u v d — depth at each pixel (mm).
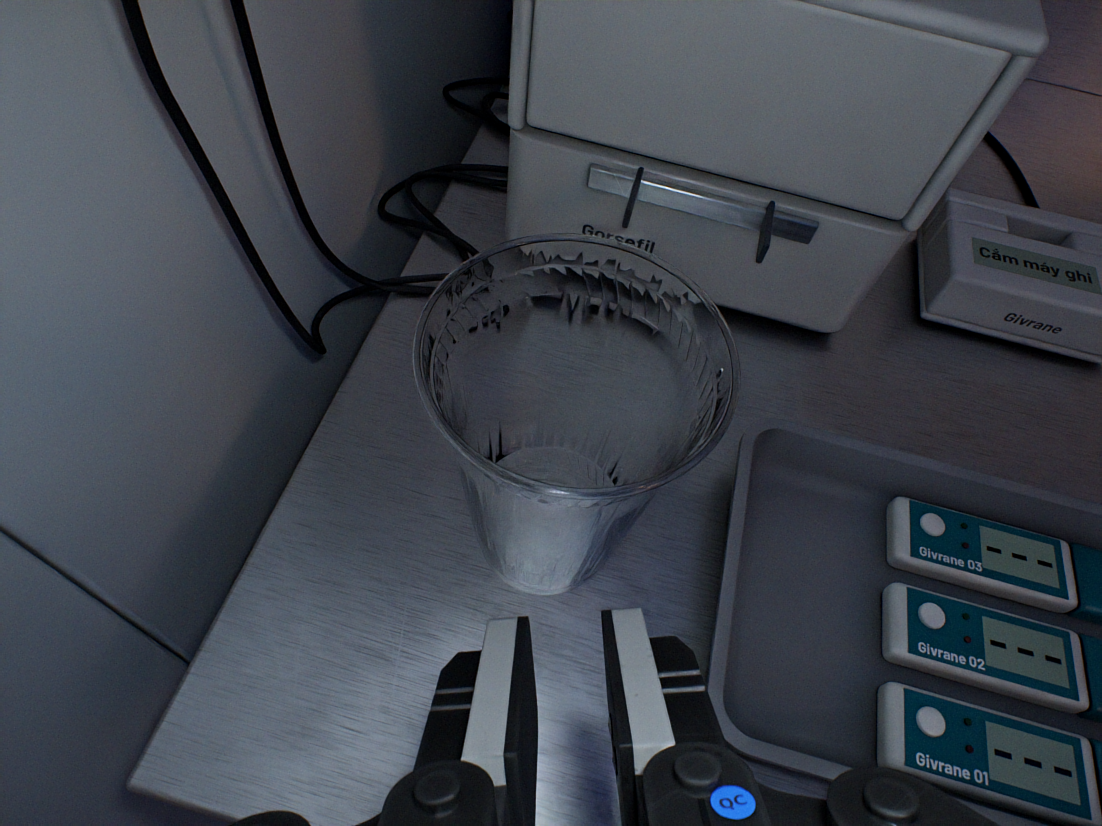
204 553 371
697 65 291
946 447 371
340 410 348
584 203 364
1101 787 271
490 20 610
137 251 263
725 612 280
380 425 346
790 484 346
